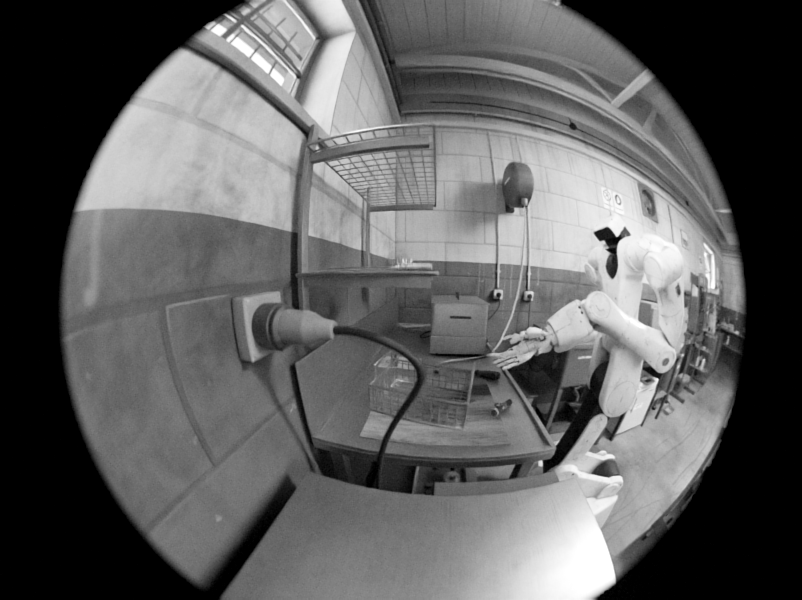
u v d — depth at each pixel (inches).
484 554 5.70
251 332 10.43
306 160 14.14
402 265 16.39
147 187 3.07
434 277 61.78
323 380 20.03
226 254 9.41
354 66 18.15
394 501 10.50
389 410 22.85
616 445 34.70
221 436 8.09
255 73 5.10
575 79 32.13
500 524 7.64
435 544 7.01
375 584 4.17
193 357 7.22
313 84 16.77
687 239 31.70
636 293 14.44
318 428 18.31
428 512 9.52
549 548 4.44
